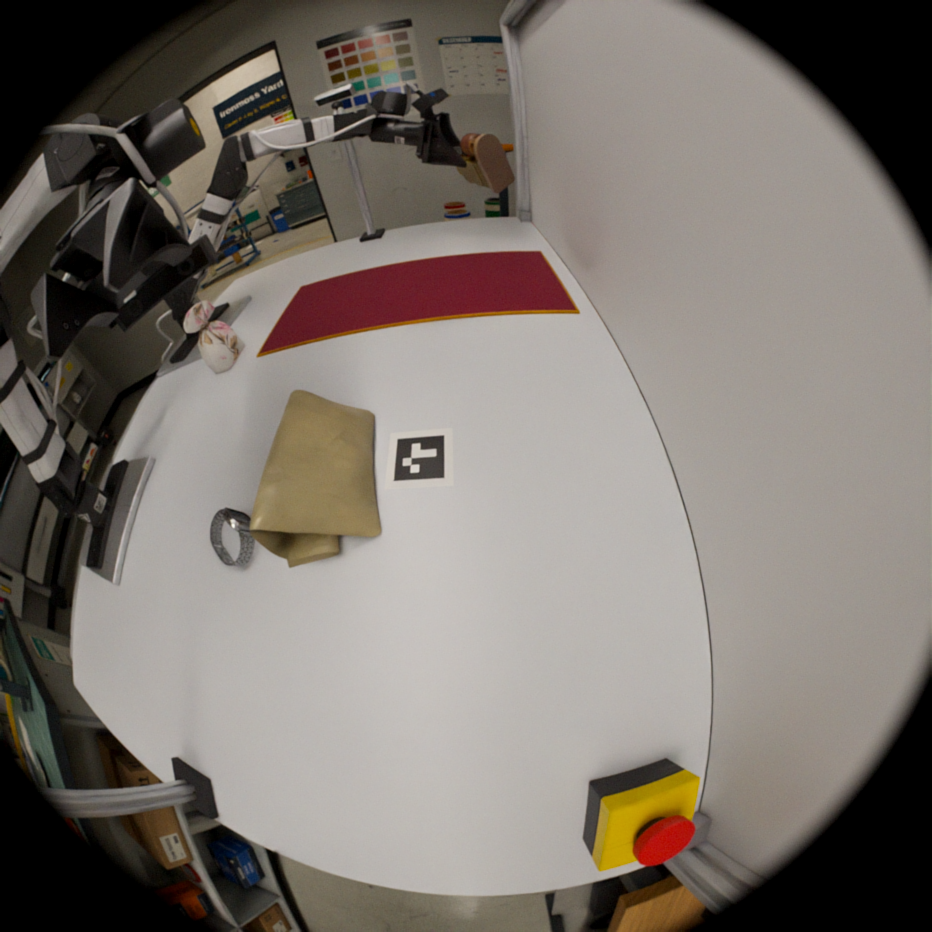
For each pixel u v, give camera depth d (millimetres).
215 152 2646
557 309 378
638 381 298
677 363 218
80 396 1463
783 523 108
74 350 1442
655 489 239
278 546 233
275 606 226
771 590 110
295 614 222
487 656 193
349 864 87
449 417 305
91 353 1631
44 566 815
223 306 551
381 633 210
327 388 353
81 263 73
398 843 107
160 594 235
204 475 314
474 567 229
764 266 89
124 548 266
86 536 278
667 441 252
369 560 241
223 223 389
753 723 80
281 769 145
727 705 115
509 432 288
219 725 162
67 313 71
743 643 123
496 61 577
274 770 143
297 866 341
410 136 355
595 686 168
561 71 162
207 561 253
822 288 52
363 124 312
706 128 64
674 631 176
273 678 192
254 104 2027
